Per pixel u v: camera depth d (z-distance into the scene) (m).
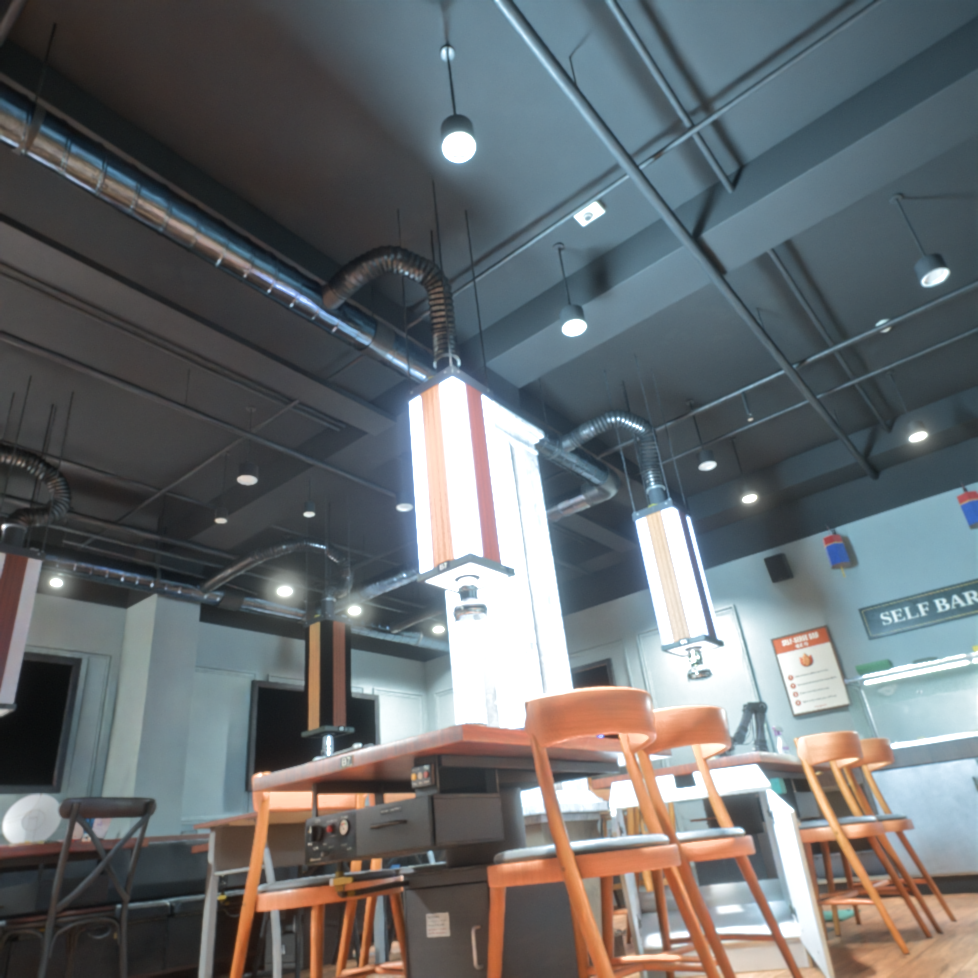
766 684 6.238
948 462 5.864
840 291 4.404
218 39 2.745
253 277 2.946
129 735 5.543
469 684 3.524
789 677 6.124
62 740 5.393
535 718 1.733
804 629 6.174
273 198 3.385
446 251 3.780
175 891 4.998
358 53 2.840
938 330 4.870
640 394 5.169
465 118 2.613
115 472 5.366
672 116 3.226
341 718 5.152
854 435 6.014
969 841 4.510
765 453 6.181
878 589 5.908
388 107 3.047
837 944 3.053
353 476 5.190
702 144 3.236
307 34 2.759
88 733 5.609
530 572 3.784
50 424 4.764
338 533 6.710
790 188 3.339
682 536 4.181
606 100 3.123
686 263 3.694
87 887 3.549
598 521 6.452
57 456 5.103
